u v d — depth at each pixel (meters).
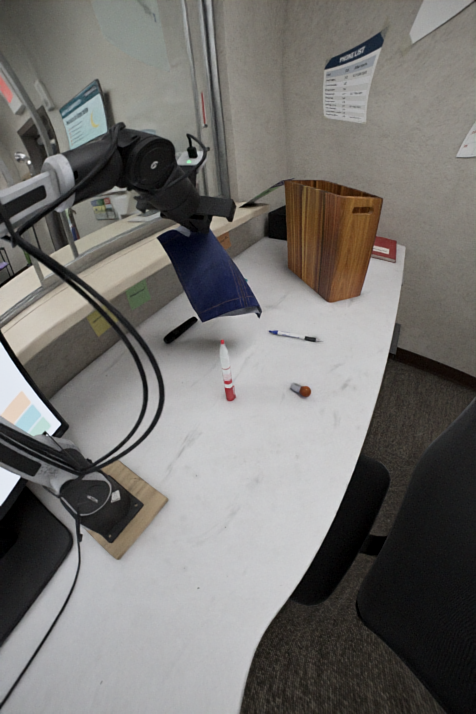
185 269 0.498
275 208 1.264
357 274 0.740
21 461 0.202
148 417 0.528
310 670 0.553
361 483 0.640
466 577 0.173
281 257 1.052
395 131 0.781
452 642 0.172
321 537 0.339
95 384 0.605
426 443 1.137
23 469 0.205
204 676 0.209
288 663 0.564
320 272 0.769
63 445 0.308
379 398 1.382
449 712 0.181
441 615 0.180
